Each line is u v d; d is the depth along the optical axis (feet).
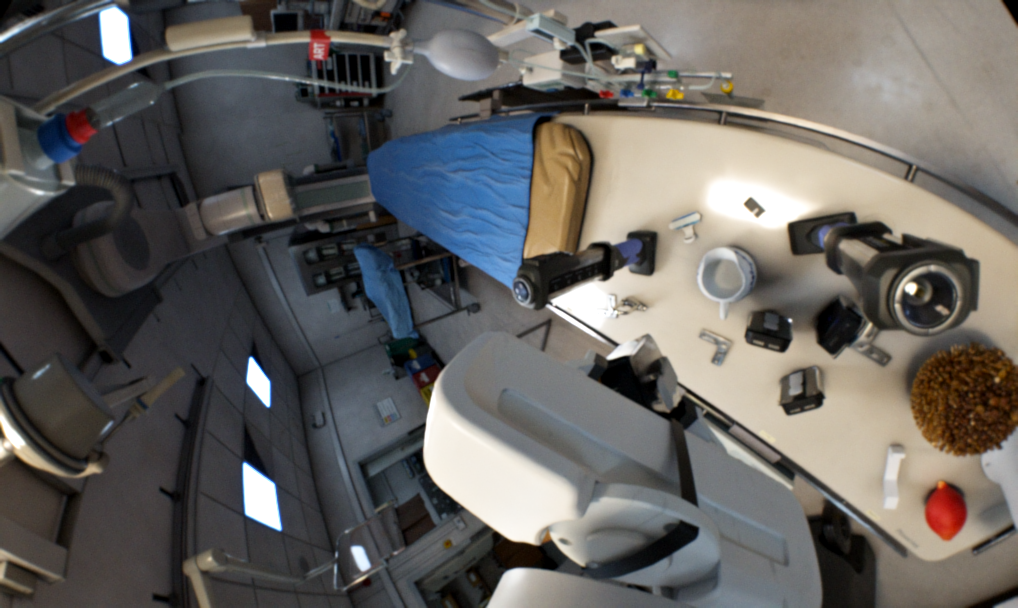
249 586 3.332
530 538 0.264
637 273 1.608
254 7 4.121
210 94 5.869
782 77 1.579
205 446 4.488
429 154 2.831
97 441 0.752
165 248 3.462
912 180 0.399
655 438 0.328
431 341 16.959
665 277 1.519
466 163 2.315
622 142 1.390
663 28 2.224
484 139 1.985
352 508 9.812
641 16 2.315
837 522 1.886
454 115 6.470
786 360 1.060
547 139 1.568
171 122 4.984
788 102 1.668
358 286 15.848
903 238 0.238
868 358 0.705
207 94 5.785
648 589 6.889
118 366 2.540
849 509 0.828
